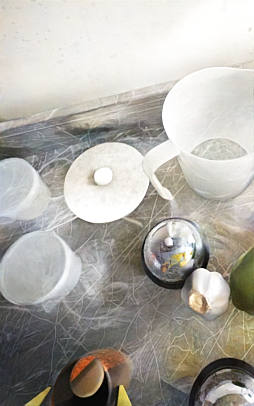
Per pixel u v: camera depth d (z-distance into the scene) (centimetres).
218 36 39.5
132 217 39.3
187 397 30.1
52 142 43.1
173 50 39.6
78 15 32.1
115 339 32.8
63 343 33.0
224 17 37.2
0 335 33.7
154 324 33.3
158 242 33.2
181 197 40.2
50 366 32.0
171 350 32.0
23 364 32.3
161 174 42.0
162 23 35.6
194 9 35.1
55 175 43.0
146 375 31.1
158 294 34.7
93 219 38.4
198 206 39.4
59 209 40.5
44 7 30.4
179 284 34.7
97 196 39.8
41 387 31.2
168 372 31.1
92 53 36.7
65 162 43.9
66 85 39.9
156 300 34.4
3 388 31.4
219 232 37.7
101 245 37.8
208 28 38.0
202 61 42.7
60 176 42.8
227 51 42.3
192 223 38.1
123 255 37.1
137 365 31.6
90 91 42.0
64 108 39.8
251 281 29.6
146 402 30.1
